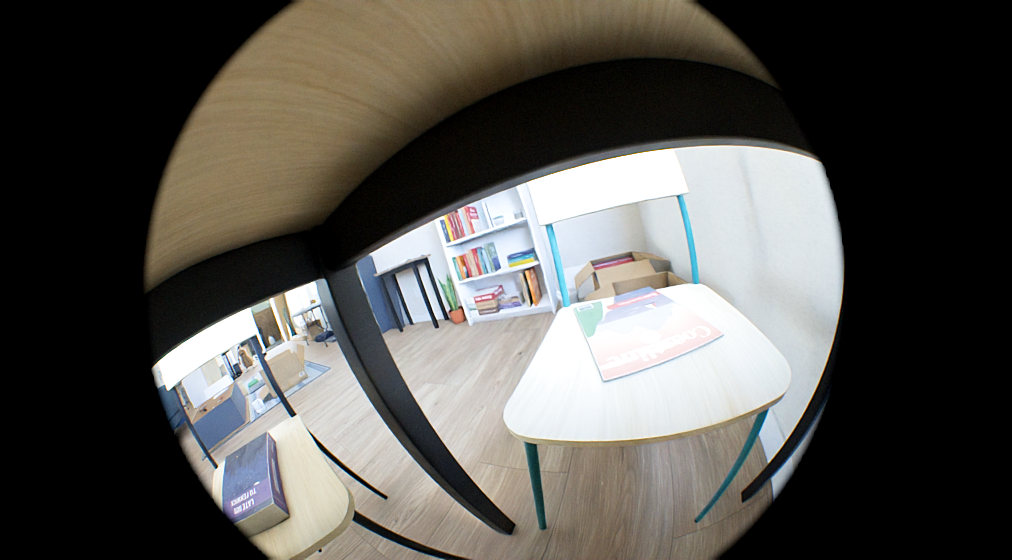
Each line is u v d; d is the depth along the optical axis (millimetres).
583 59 55
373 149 95
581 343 346
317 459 181
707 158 383
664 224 1012
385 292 2374
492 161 92
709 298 285
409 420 210
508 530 293
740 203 300
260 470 92
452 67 55
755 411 71
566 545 226
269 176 59
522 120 80
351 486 470
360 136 78
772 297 220
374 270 2711
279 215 99
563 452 533
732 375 128
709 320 234
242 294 90
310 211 125
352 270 191
